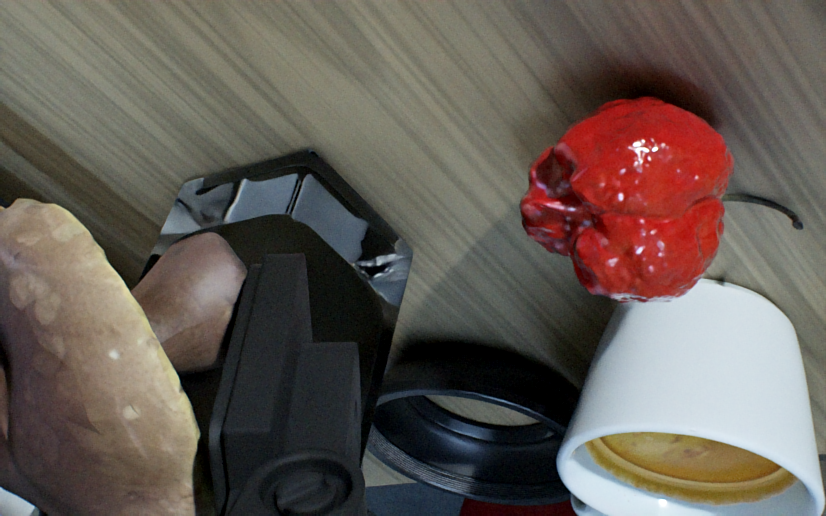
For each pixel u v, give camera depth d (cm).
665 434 31.6
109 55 29.7
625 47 25.5
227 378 13.6
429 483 41.6
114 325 13.5
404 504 251.9
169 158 32.8
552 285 33.7
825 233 29.1
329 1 26.4
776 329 30.9
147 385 13.6
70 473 14.2
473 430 41.7
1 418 15.5
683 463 32.7
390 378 37.2
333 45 27.5
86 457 14.0
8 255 14.0
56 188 35.4
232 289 16.3
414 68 27.5
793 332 31.7
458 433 41.8
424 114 28.8
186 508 14.3
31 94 31.8
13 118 32.9
